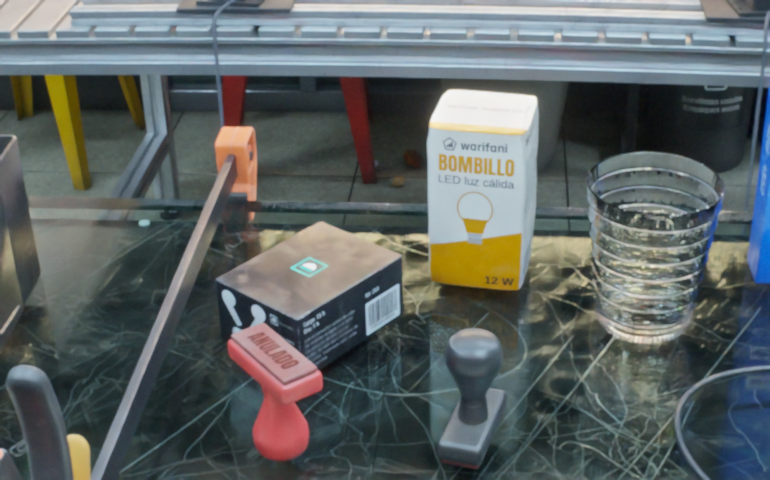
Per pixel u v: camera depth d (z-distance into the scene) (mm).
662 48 1489
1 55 1597
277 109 3438
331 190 3053
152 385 721
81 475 595
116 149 3273
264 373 648
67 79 2982
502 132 771
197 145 3280
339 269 769
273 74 1566
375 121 3375
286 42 1531
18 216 805
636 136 3269
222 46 1552
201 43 1553
